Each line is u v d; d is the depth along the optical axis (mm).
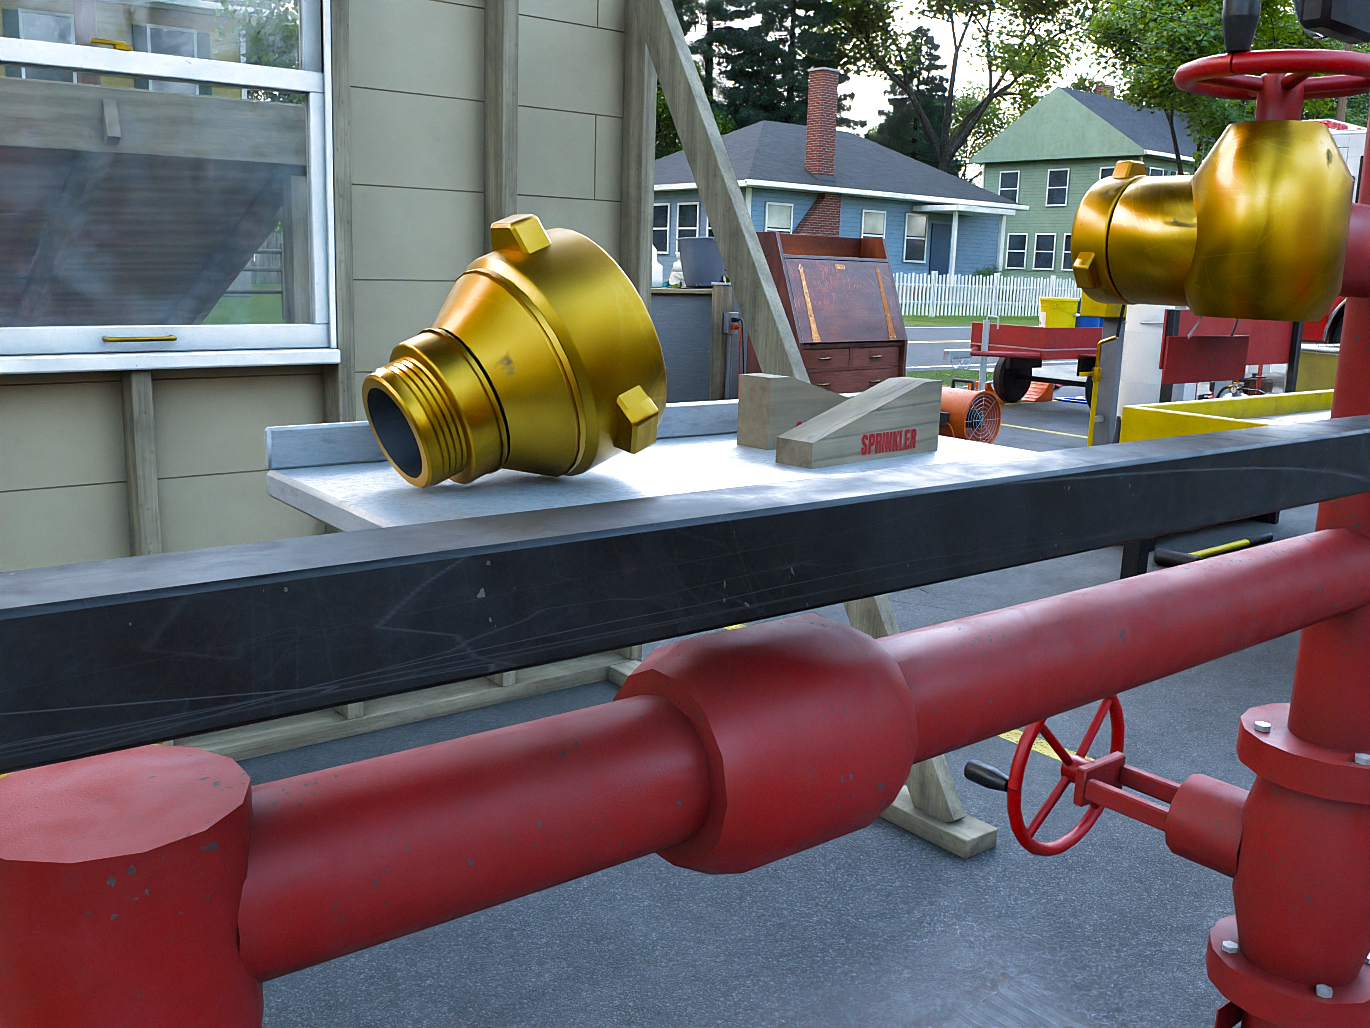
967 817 2270
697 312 6565
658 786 495
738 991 1762
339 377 2492
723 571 403
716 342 6518
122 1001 359
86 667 282
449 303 465
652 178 2886
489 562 346
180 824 372
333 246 2434
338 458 515
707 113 2616
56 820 371
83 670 282
